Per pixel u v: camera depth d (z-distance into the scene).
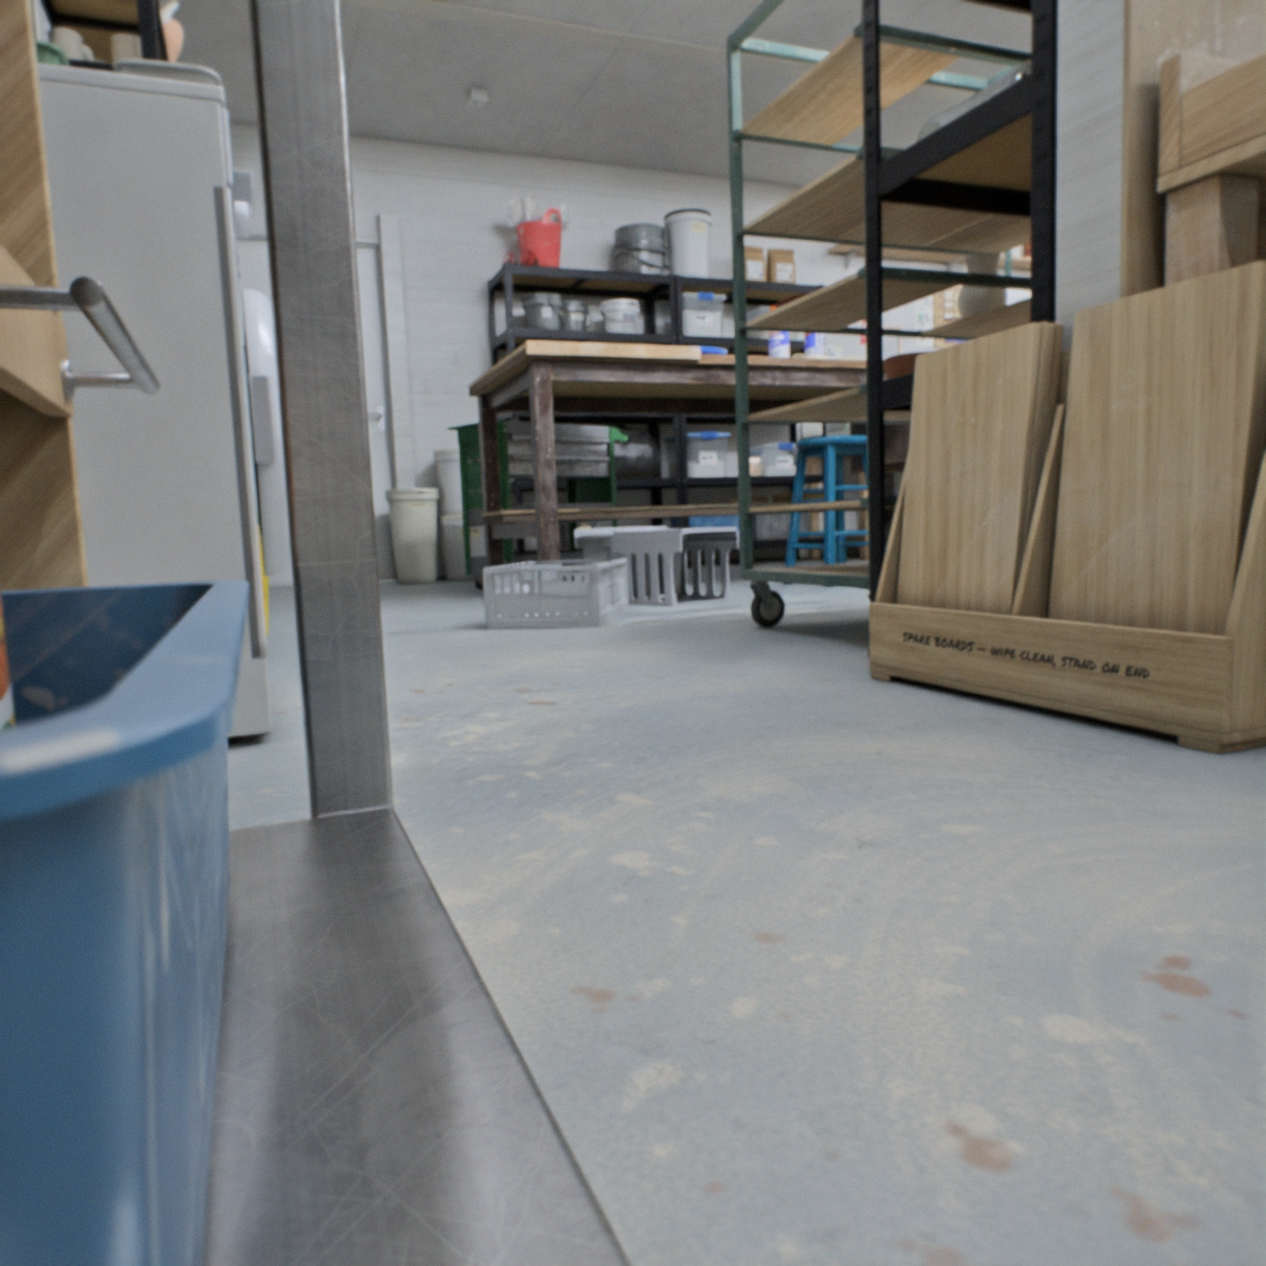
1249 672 1.033
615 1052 0.493
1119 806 0.867
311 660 0.416
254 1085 0.215
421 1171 0.184
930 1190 0.383
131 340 0.572
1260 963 0.561
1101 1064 0.465
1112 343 1.218
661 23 4.351
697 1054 0.488
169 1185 0.106
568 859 0.784
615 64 4.719
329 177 0.403
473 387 4.062
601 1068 0.478
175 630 0.148
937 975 0.562
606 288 5.991
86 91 1.136
